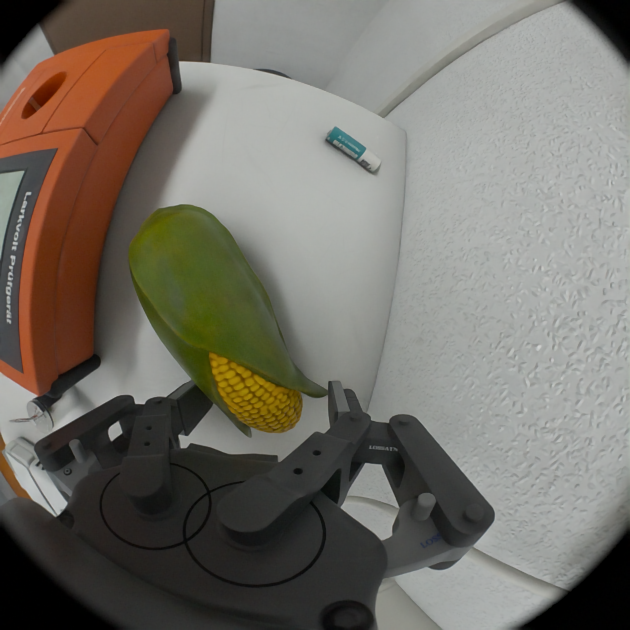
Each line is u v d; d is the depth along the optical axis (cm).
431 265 15.0
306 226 15.4
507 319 8.9
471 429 9.1
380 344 18.1
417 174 17.3
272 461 5.5
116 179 8.9
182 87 10.8
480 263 11.1
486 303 10.4
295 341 15.5
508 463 6.2
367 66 31.8
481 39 6.5
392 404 15.9
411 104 18.1
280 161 14.4
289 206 14.9
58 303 6.0
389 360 17.5
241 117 13.0
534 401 6.3
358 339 17.3
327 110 15.4
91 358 9.3
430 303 14.6
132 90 5.8
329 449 5.3
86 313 8.7
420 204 16.8
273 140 14.1
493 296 10.0
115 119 6.1
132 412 6.9
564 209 5.7
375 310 17.8
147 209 11.4
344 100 16.0
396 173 18.1
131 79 5.1
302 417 16.0
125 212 10.8
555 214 6.3
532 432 5.8
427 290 15.1
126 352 11.3
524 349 7.7
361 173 16.8
